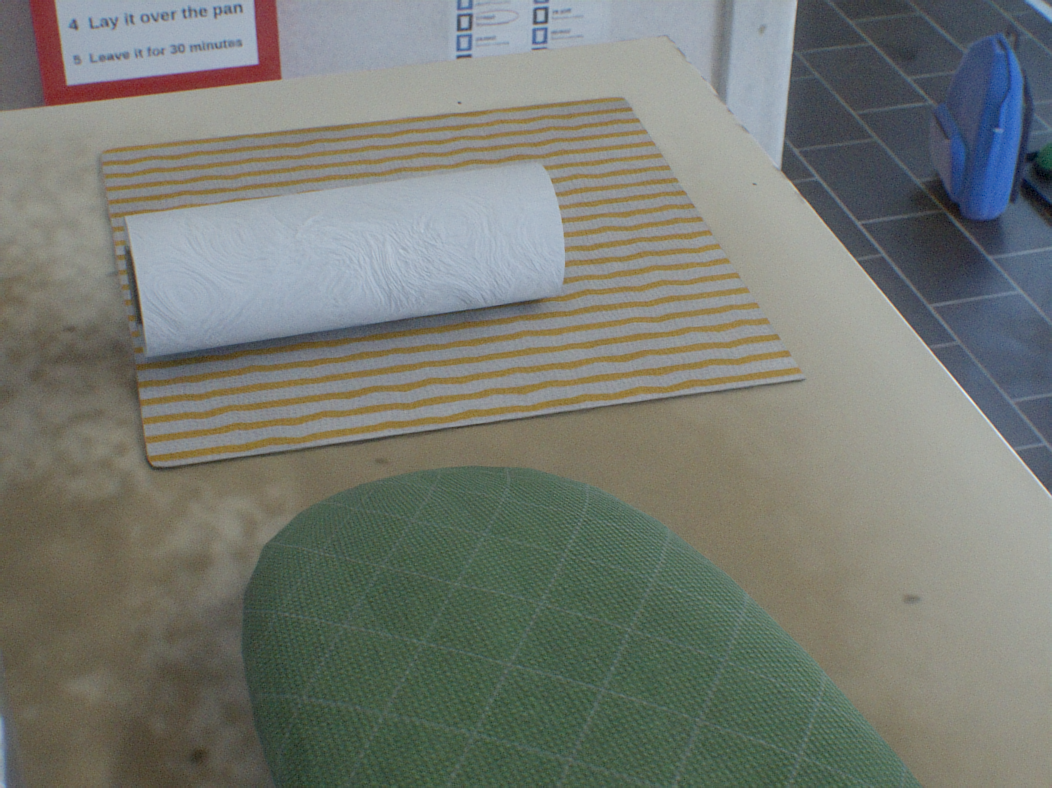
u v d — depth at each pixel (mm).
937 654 456
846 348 563
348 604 426
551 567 432
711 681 404
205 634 459
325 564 441
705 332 566
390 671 406
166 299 527
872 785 386
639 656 408
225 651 454
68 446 519
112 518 494
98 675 447
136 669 449
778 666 413
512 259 552
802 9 4966
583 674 402
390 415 530
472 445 522
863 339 567
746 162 655
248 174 641
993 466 517
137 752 427
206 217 537
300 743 397
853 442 525
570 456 518
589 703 396
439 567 434
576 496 465
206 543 486
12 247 603
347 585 432
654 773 381
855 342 565
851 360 557
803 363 556
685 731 390
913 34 4849
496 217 549
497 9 1662
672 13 1714
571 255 601
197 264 529
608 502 466
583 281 588
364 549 443
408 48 1660
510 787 378
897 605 470
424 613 420
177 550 484
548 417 533
